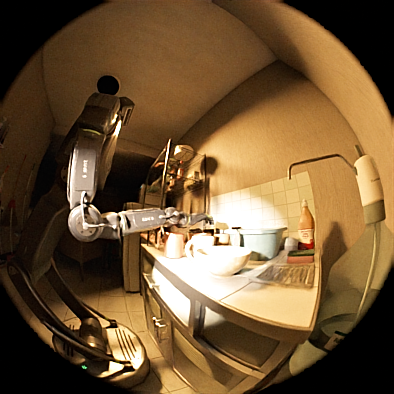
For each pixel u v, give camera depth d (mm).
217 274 235
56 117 872
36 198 2182
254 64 609
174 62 693
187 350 133
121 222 280
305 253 226
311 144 392
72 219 172
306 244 297
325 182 328
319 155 356
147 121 1504
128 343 193
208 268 237
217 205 922
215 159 1049
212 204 972
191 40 453
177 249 422
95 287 833
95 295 687
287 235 452
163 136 1852
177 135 1833
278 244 366
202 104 1236
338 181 268
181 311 212
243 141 807
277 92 544
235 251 330
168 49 540
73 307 186
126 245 1152
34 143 606
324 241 283
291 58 258
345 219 215
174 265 335
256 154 700
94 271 1214
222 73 797
